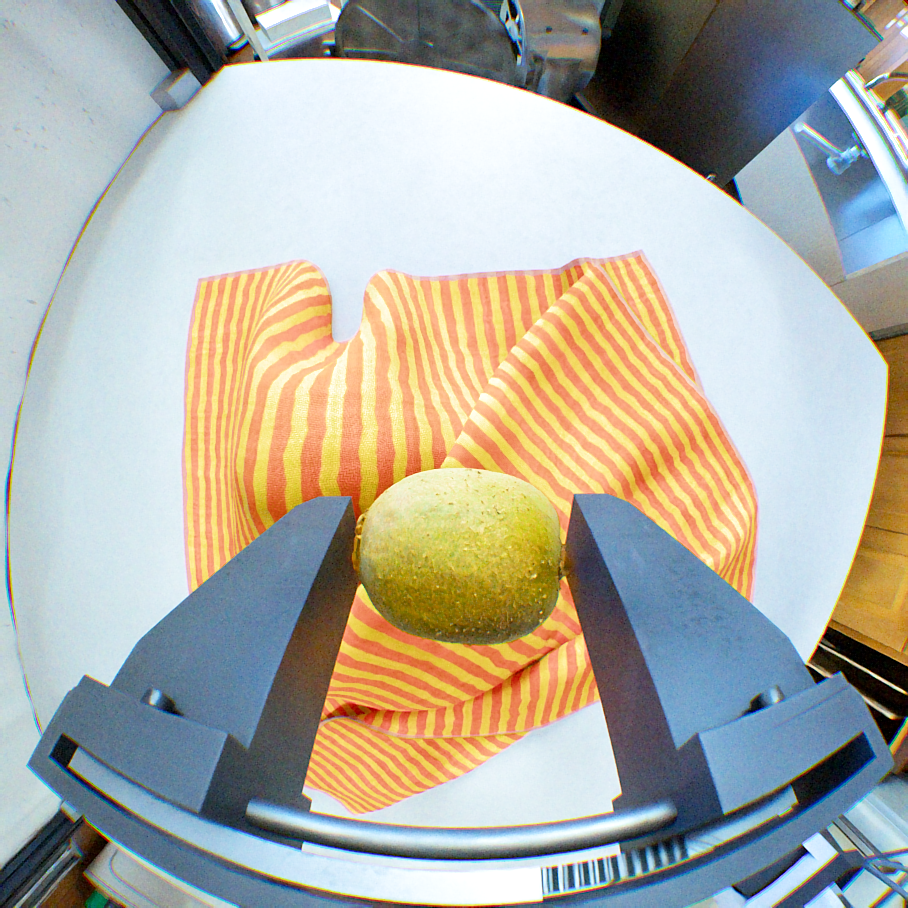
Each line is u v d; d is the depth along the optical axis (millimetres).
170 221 207
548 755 222
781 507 212
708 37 161
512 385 167
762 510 212
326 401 122
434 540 80
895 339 646
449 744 216
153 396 213
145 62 129
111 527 218
